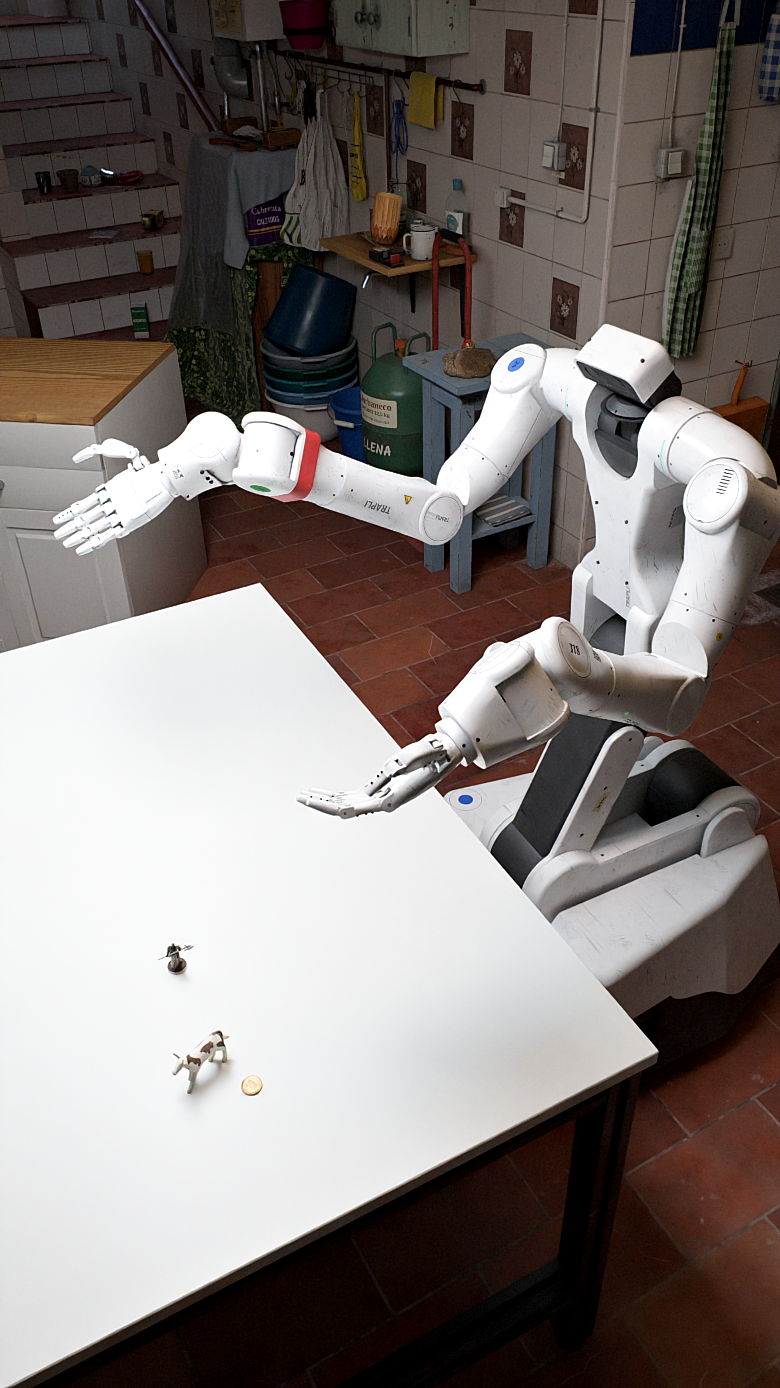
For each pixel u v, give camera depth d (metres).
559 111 2.981
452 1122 1.158
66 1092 1.201
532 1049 1.230
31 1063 1.233
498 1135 1.147
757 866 1.989
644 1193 1.858
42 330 5.201
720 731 2.894
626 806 2.119
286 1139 1.147
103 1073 1.219
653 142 2.876
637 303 3.128
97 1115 1.176
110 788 1.622
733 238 3.182
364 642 3.295
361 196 3.996
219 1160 1.130
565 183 3.051
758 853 1.995
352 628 3.362
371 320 4.323
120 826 1.553
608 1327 1.684
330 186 4.092
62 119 5.880
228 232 4.255
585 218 3.001
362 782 1.618
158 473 1.485
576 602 1.770
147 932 1.388
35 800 1.605
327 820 1.552
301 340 4.246
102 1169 1.125
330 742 1.699
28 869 1.487
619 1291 1.727
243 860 1.490
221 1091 1.197
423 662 3.199
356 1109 1.174
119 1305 1.014
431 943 1.361
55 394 2.899
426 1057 1.225
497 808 2.108
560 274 3.195
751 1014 2.152
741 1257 1.765
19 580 3.098
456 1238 1.803
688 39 2.770
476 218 3.480
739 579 1.350
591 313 3.126
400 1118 1.164
